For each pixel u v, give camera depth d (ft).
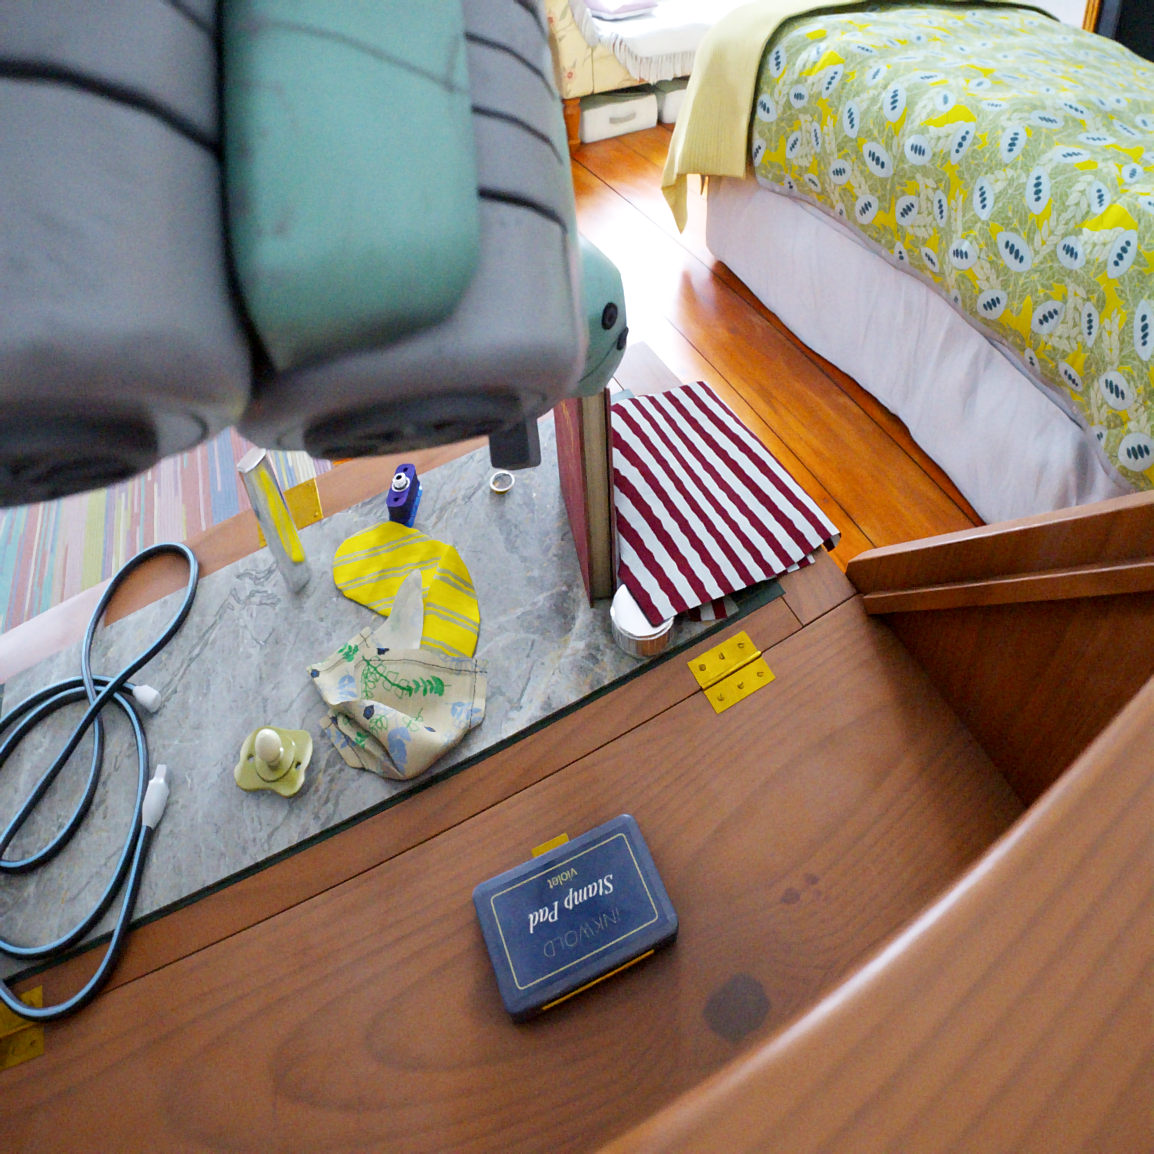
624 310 0.798
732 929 1.178
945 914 0.299
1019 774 1.236
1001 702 1.243
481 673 1.527
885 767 1.331
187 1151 0.975
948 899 0.306
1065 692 1.078
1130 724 0.342
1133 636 0.914
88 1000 1.116
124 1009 1.121
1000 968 0.277
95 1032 1.090
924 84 4.529
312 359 0.313
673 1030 1.084
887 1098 0.253
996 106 4.076
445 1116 1.022
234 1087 1.046
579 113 9.767
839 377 6.311
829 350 6.368
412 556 1.746
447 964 1.177
